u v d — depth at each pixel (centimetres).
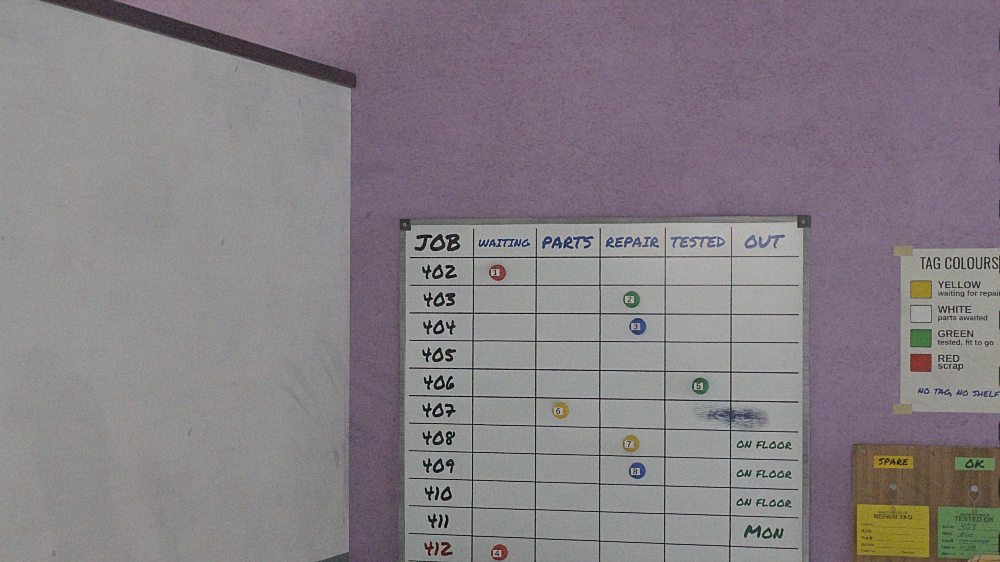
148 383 325.5
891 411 379.3
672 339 389.8
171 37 332.7
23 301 288.4
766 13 386.8
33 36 290.9
